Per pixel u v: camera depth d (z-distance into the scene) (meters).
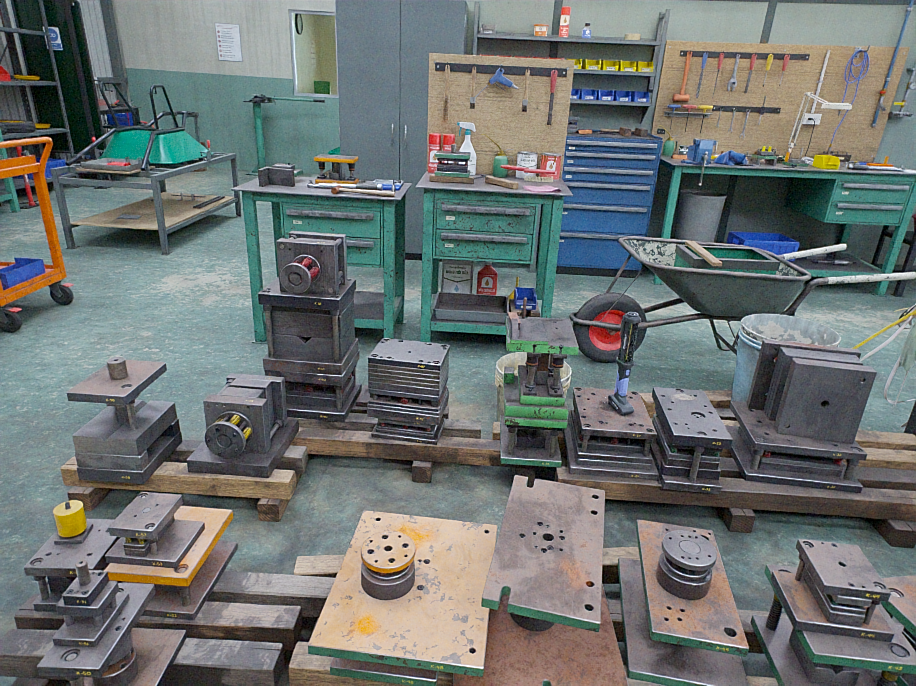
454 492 2.226
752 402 2.303
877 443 2.429
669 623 1.360
